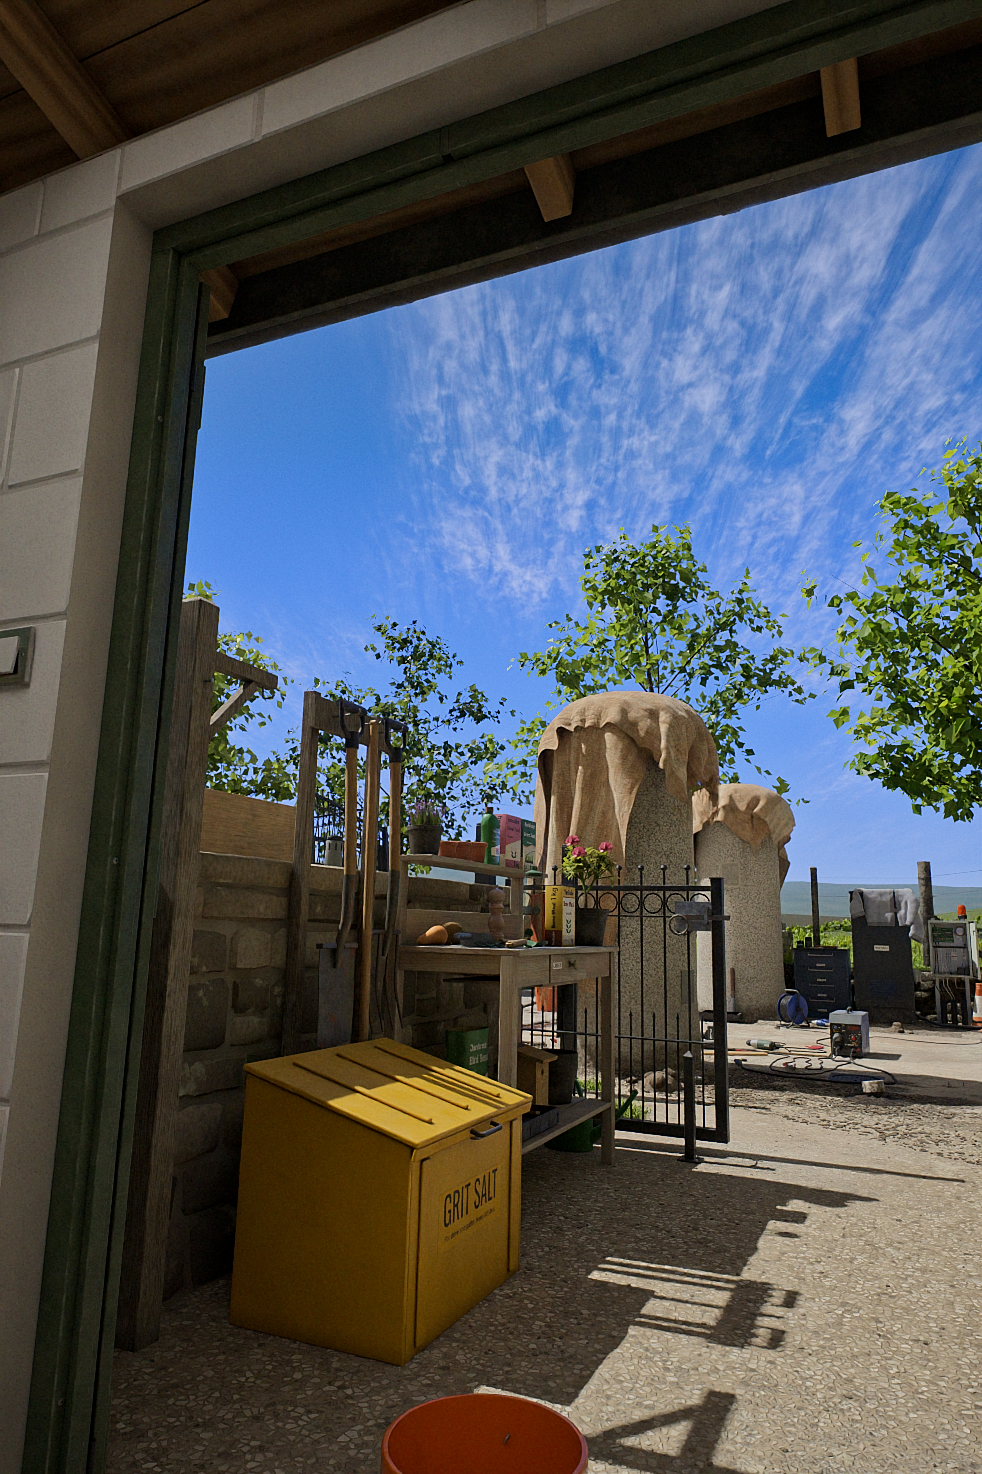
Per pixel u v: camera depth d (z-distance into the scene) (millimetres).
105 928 1344
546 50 1241
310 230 1489
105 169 1537
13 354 1546
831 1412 1856
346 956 2846
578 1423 1791
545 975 3244
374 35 1428
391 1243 2059
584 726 6543
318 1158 2171
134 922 1394
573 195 1556
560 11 1207
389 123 1360
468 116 1345
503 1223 2504
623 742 6360
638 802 6458
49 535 1423
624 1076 5991
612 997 3891
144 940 1414
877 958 10328
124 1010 1349
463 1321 2239
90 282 1498
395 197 1417
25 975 1274
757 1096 5422
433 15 1303
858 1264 2694
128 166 1513
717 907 4149
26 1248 1251
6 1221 1227
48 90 1470
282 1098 2239
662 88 1238
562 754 6683
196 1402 1833
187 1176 2376
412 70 1295
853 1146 4194
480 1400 1320
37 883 1300
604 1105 3727
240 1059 2574
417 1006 3515
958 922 10312
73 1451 1227
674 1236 2890
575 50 1239
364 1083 2380
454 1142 2234
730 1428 1787
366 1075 2451
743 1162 3852
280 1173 2204
